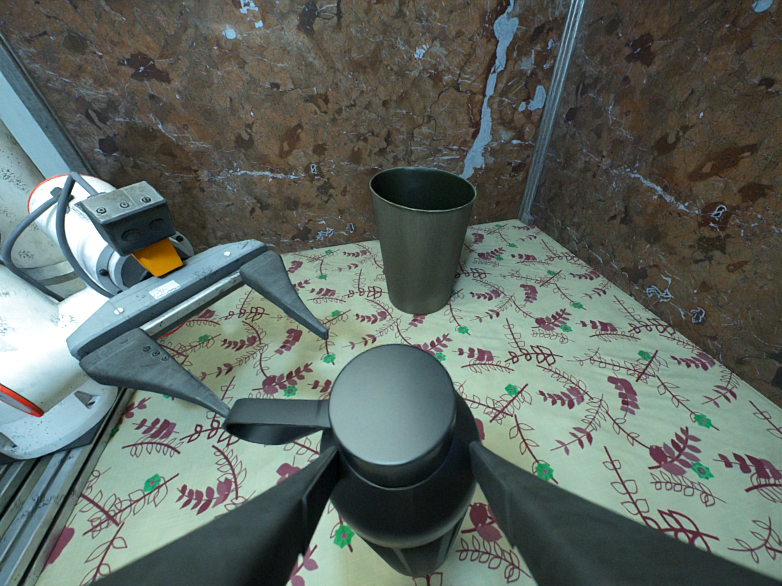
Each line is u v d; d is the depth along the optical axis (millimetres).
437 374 134
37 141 718
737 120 516
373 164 884
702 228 593
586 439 496
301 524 91
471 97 839
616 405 541
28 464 461
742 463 461
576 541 65
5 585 348
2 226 384
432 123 855
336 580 372
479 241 1015
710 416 520
